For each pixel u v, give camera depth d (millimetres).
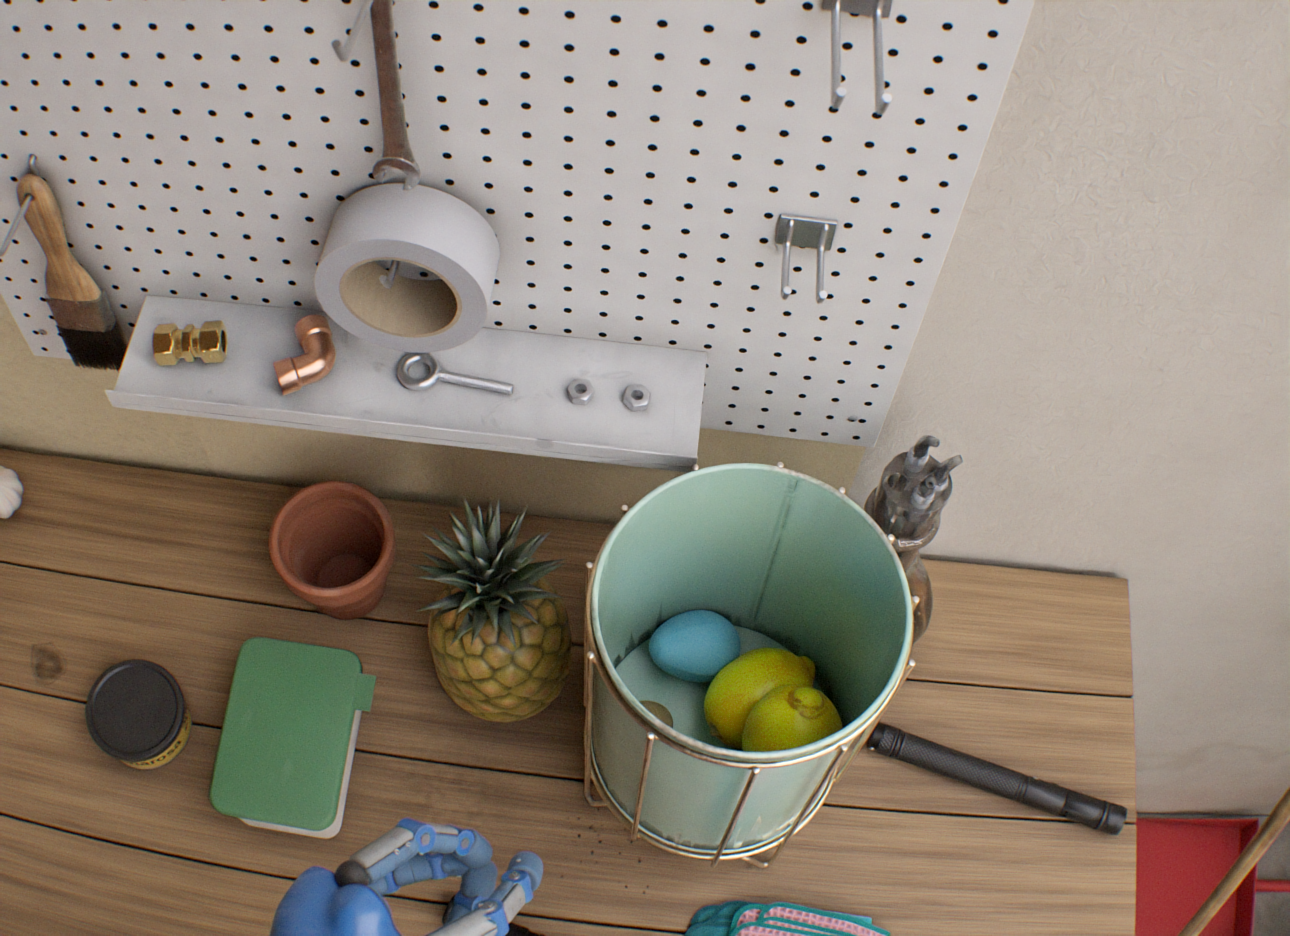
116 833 1079
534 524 1257
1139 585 1296
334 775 1045
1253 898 1875
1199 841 1981
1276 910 1923
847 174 800
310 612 1199
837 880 1105
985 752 1169
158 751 1076
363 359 959
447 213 832
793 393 1016
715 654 1066
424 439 933
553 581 1229
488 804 1122
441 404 944
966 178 791
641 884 1095
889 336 940
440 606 993
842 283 894
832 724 973
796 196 823
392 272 821
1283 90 712
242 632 1184
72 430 1231
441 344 895
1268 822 1317
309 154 827
